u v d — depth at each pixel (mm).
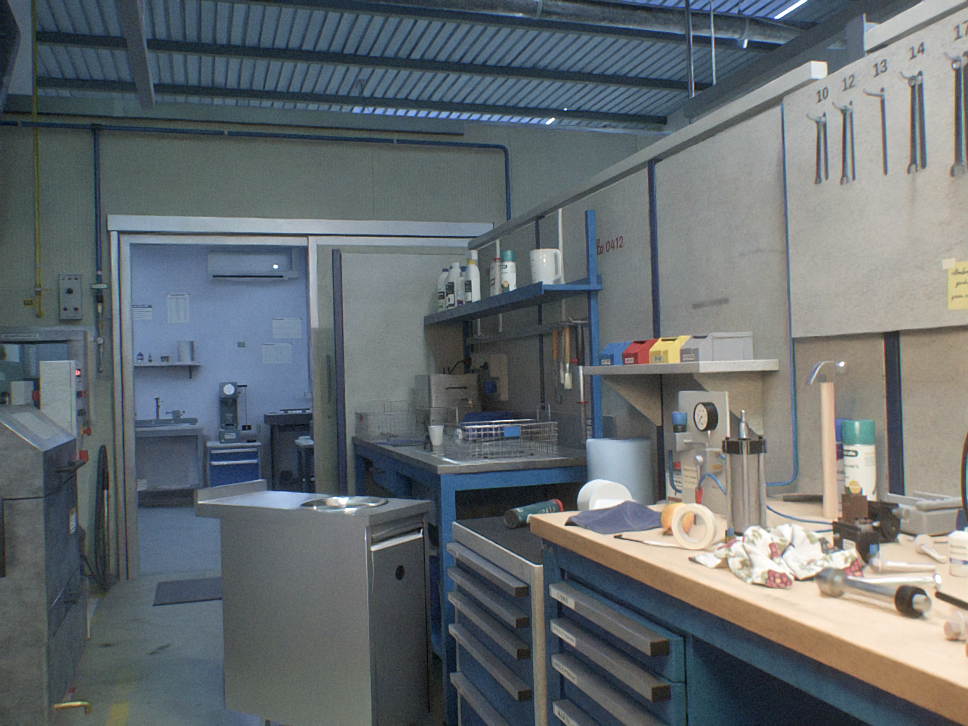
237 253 8996
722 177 2545
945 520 1620
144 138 5584
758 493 1603
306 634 2752
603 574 1714
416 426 4679
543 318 3900
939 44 1727
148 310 8904
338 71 17273
